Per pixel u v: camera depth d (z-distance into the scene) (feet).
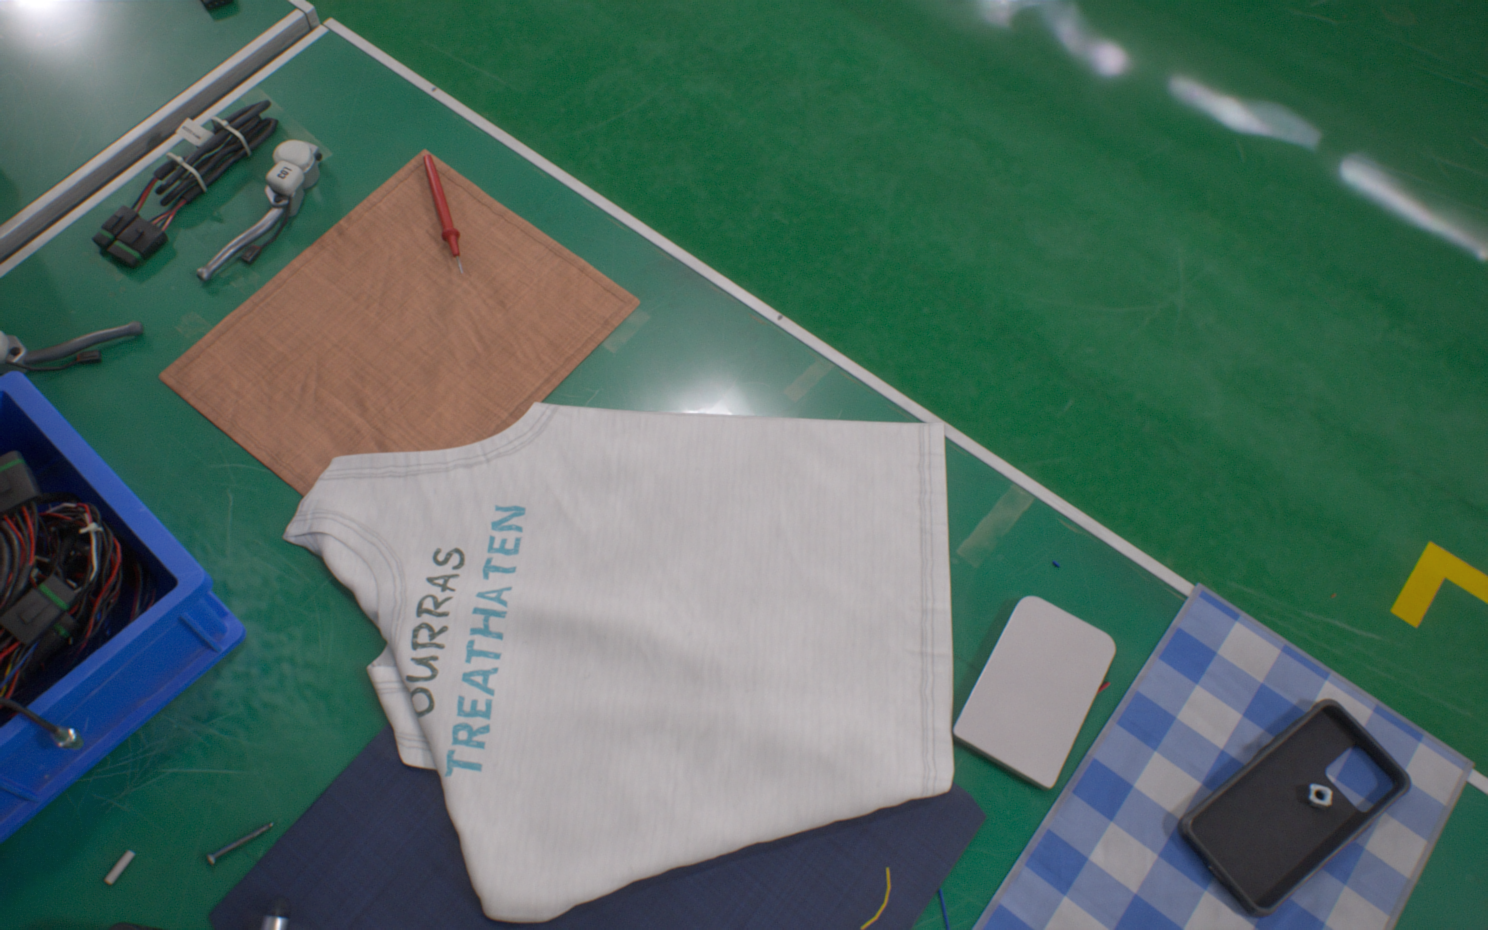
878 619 2.958
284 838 2.693
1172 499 6.062
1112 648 2.907
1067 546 3.067
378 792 2.744
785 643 2.922
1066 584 3.019
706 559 3.022
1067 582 3.022
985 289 6.636
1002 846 2.722
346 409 3.199
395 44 7.398
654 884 2.663
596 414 3.210
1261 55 7.495
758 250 6.729
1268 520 6.018
